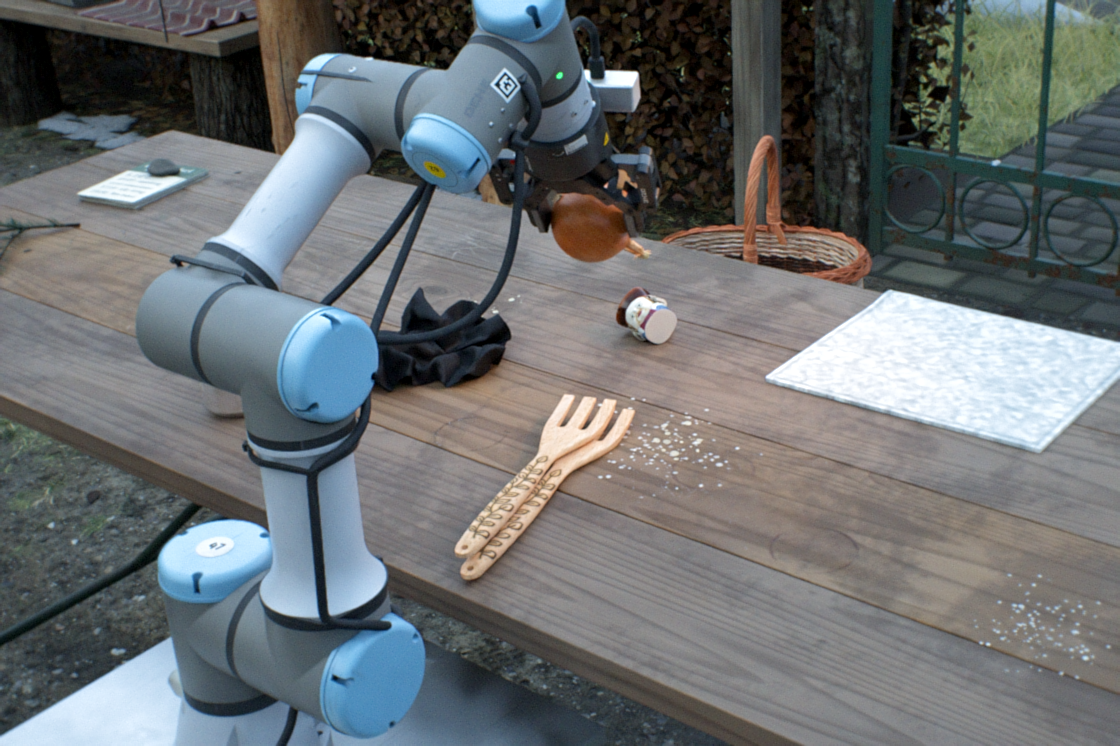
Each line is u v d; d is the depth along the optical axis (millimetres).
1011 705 1086
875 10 3491
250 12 4604
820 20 3573
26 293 1896
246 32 4398
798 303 1723
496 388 1582
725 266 1832
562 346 1662
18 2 4972
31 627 2225
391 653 1123
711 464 1415
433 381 1602
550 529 1332
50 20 4812
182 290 1079
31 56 5299
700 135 4066
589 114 1218
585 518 1345
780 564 1262
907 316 1664
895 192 4221
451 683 1371
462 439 1488
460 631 2525
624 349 1645
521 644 1224
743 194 3619
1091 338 1583
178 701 1372
